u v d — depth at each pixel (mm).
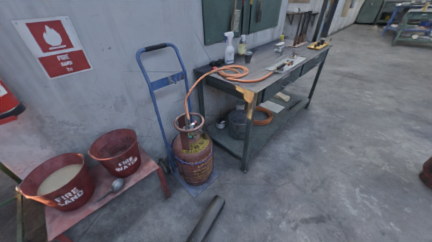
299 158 1673
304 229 1176
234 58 1627
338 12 5532
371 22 7279
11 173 1198
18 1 679
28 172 932
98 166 1173
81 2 805
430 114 2149
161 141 1529
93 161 1164
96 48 918
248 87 1118
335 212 1257
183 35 1250
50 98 869
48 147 950
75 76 904
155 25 1083
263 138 1683
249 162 1659
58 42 804
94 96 1006
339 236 1134
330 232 1155
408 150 1698
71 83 904
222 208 1294
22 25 708
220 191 1428
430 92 2582
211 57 1536
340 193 1371
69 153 974
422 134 1870
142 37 1058
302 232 1162
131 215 1300
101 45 928
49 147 953
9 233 1233
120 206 1360
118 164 988
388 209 1259
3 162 844
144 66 1142
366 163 1594
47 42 779
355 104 2403
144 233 1197
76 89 931
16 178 1229
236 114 1742
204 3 1241
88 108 1010
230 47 1433
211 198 1382
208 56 1506
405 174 1485
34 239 1195
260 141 1651
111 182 1066
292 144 1829
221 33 1476
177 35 1217
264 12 1774
